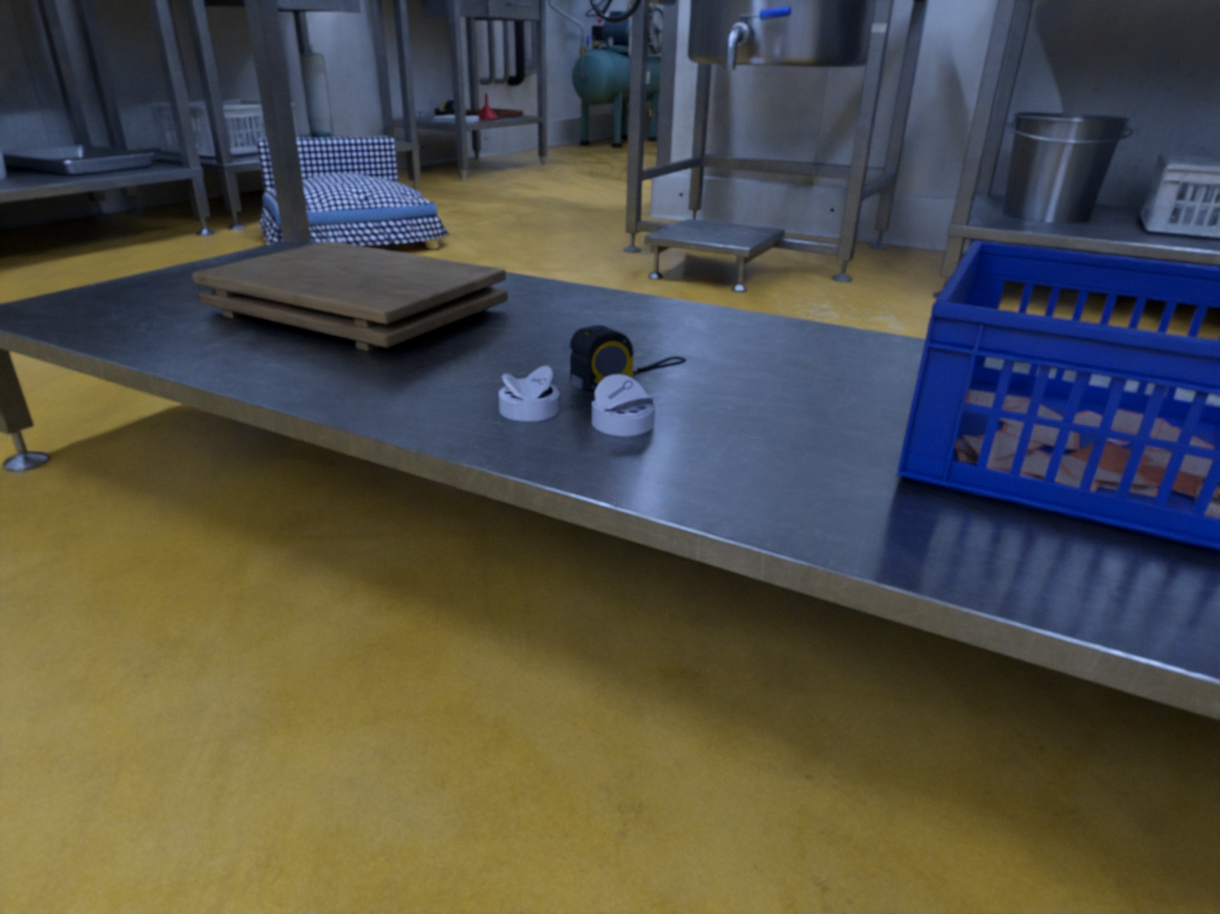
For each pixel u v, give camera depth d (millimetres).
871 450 797
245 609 934
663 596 973
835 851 665
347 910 611
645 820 688
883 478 744
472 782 720
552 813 692
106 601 942
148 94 3135
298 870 640
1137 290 830
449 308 1101
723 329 1140
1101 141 2050
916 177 2758
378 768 732
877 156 2790
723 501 700
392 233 2530
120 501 1148
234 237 2737
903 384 961
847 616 945
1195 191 2414
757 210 3045
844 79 2745
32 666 842
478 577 1000
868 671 861
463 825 680
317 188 2513
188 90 3275
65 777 716
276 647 876
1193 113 2345
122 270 2311
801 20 2174
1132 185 2481
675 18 2927
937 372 685
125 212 3100
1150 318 2085
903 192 2796
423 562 1027
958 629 579
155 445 1310
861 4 2215
